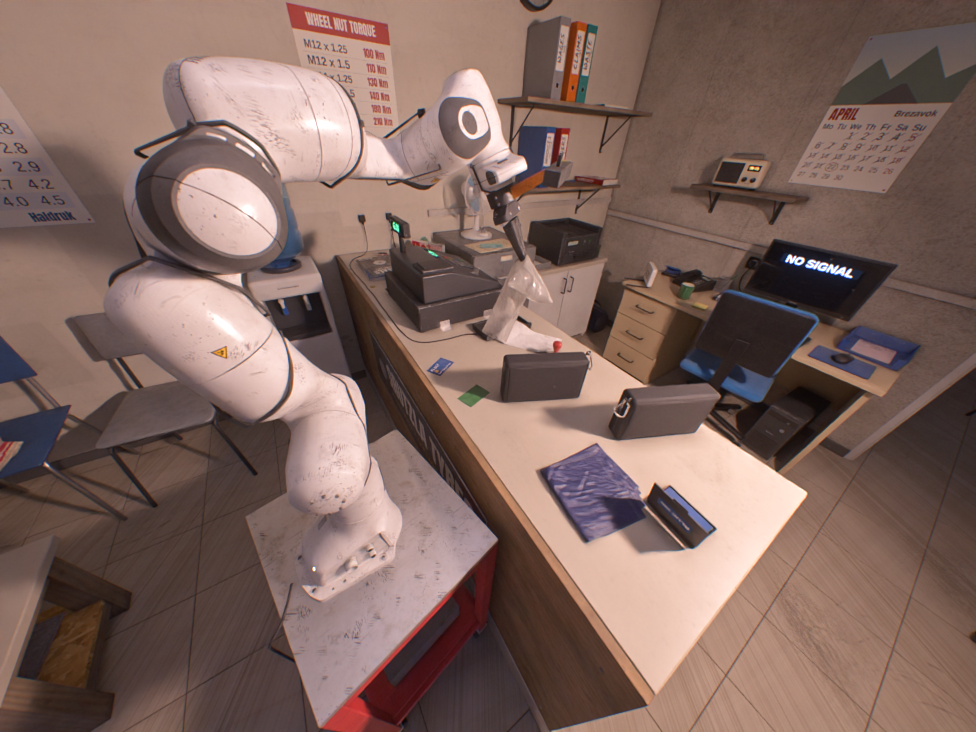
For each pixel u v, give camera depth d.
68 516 1.470
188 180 0.237
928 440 2.123
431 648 0.993
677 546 0.586
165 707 1.009
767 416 1.842
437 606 0.610
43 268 1.259
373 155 0.495
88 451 1.678
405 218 1.919
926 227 1.464
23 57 1.004
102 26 1.048
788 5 1.610
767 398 2.221
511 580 0.779
